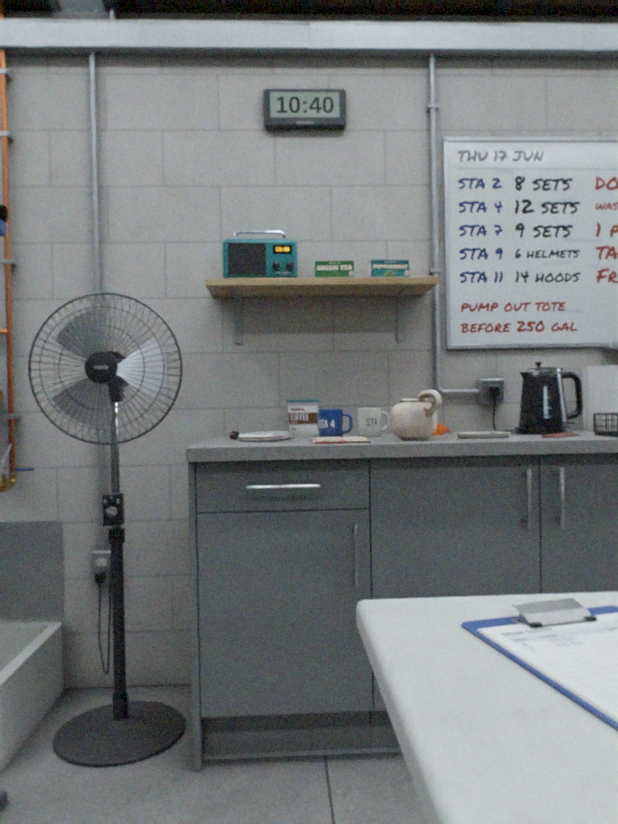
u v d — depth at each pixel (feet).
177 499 7.851
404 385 7.958
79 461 7.793
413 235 7.942
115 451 6.669
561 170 7.973
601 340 8.019
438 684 2.101
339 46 7.696
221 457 5.836
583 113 8.019
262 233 7.499
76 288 7.769
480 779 1.565
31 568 7.773
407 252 7.941
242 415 7.874
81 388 6.255
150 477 7.833
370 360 7.936
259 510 5.988
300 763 6.101
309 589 6.017
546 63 7.991
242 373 7.868
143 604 7.847
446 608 2.882
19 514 7.769
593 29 7.825
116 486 6.674
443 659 2.306
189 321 7.833
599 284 8.010
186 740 6.563
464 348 7.935
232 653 5.992
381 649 2.424
